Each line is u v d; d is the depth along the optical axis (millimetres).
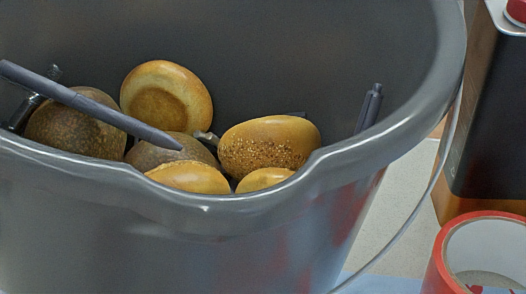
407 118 541
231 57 807
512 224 774
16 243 590
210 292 587
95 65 798
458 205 819
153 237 541
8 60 739
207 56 811
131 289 581
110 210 526
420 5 657
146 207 488
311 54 770
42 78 706
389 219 845
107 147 714
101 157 713
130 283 577
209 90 825
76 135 704
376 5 708
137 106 786
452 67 580
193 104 764
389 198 864
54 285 601
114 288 583
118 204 495
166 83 761
